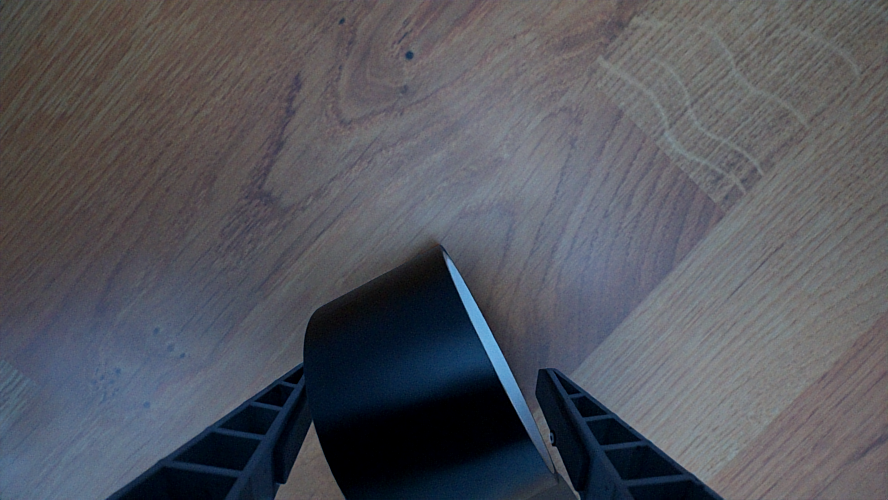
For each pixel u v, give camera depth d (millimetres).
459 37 131
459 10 130
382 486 77
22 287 139
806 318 146
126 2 128
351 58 131
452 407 77
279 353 144
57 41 129
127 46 130
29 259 138
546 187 138
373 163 136
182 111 133
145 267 139
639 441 79
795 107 136
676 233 141
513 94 134
